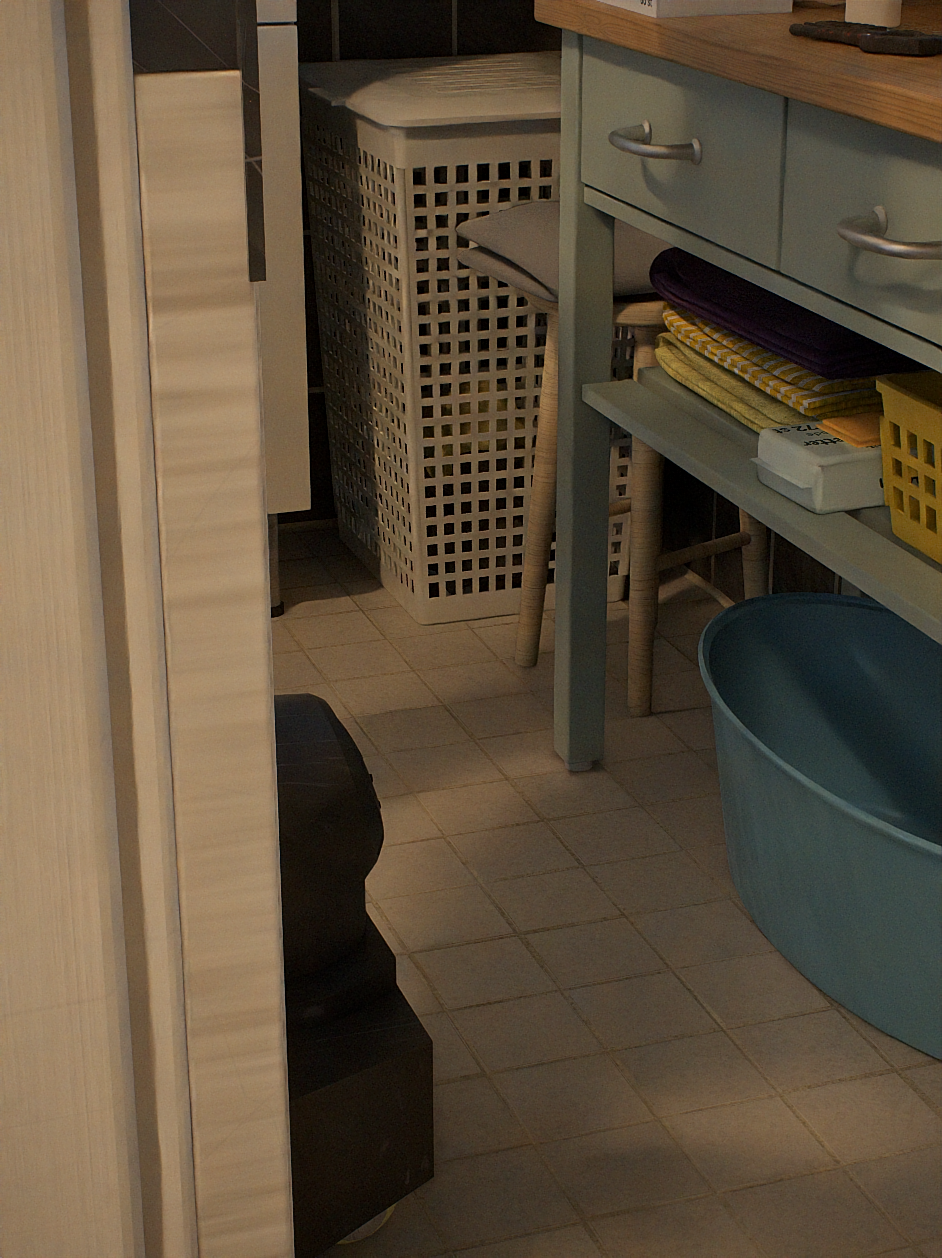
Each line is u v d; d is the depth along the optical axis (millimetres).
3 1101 253
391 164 2449
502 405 2820
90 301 236
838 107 1539
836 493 1765
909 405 1640
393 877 2074
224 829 264
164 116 234
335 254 2728
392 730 2382
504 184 2477
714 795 2234
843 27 1675
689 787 2251
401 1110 1490
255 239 240
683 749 2336
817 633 2183
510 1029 1830
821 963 1864
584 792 2241
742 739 1912
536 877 2074
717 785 2255
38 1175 258
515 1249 1564
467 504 2649
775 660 2182
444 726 2392
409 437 2559
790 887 1880
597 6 1912
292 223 2486
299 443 2576
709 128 1793
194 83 233
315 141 2728
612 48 1954
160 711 255
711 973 1912
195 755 260
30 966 248
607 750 2334
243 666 258
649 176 1913
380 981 1537
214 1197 281
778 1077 1764
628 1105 1728
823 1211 1604
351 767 1510
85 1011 252
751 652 2166
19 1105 254
